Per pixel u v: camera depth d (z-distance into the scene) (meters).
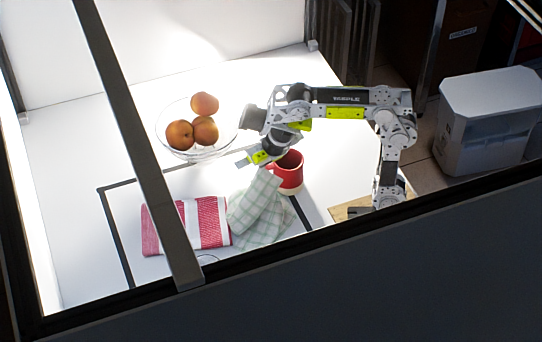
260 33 2.463
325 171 2.164
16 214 1.033
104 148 2.223
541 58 3.532
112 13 2.199
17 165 1.706
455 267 1.173
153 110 2.332
